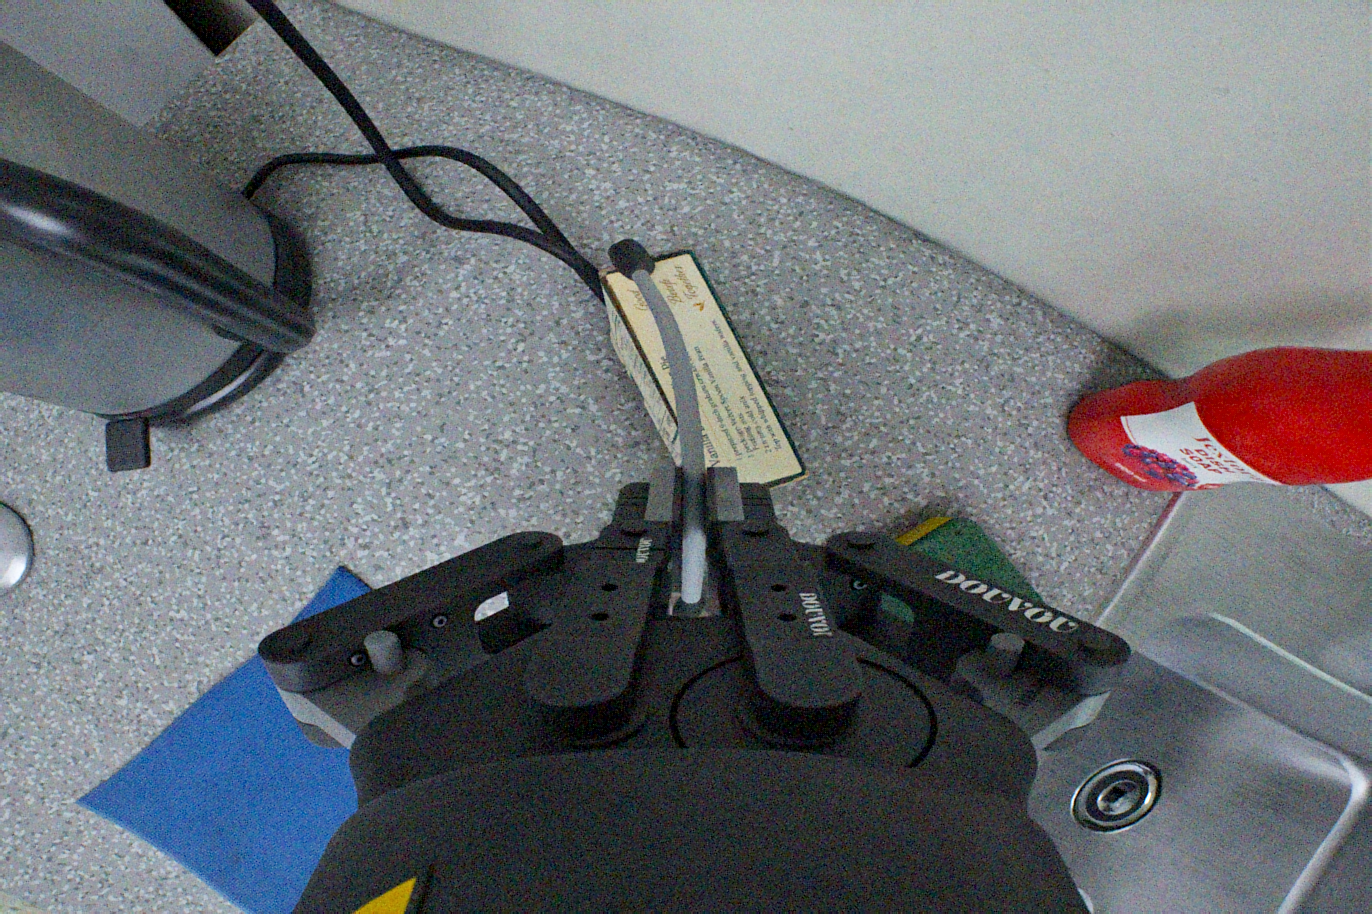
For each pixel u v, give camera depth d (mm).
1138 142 204
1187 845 503
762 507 160
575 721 80
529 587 132
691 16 246
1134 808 502
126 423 277
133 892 305
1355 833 502
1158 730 507
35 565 313
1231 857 504
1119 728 506
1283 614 340
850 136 291
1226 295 257
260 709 313
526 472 329
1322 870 502
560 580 133
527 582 131
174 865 306
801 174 347
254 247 269
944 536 303
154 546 318
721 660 100
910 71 226
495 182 284
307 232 330
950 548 303
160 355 247
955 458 338
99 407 263
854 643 103
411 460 327
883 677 94
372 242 332
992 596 113
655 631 107
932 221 332
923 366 340
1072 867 497
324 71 233
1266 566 341
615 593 108
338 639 101
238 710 312
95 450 319
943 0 186
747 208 341
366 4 332
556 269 335
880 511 335
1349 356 186
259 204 330
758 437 244
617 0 252
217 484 321
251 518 321
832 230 342
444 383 329
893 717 86
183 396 287
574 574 114
